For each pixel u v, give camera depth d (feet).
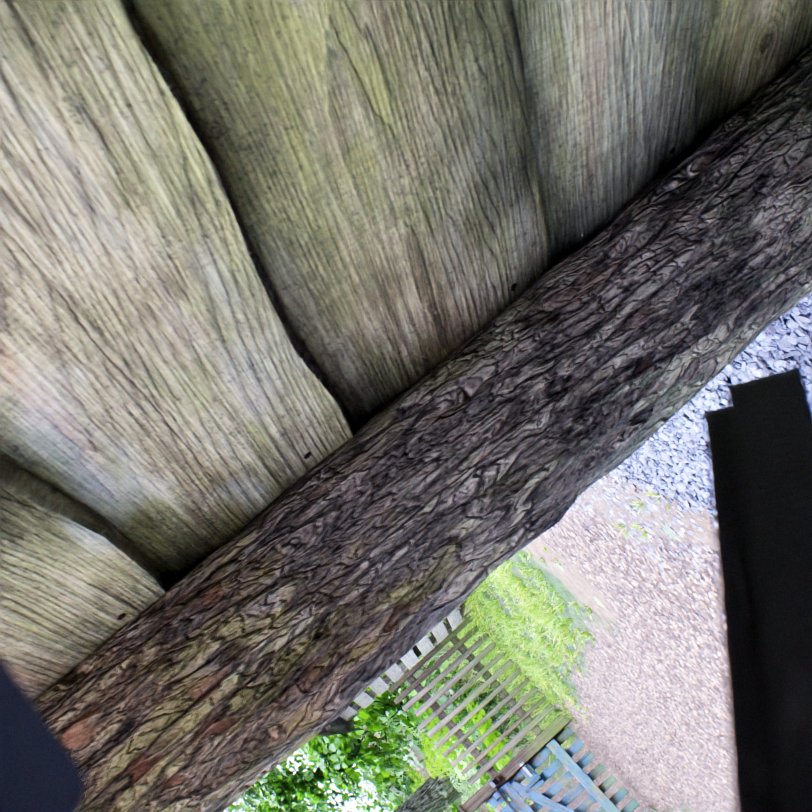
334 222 1.844
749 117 2.601
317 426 2.278
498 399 2.305
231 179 1.590
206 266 1.634
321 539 2.230
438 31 1.642
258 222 1.708
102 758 2.084
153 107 1.325
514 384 2.320
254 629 2.161
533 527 2.329
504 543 2.306
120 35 1.208
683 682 12.578
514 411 2.293
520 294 2.556
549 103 2.086
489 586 21.828
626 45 2.105
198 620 2.187
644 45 2.148
